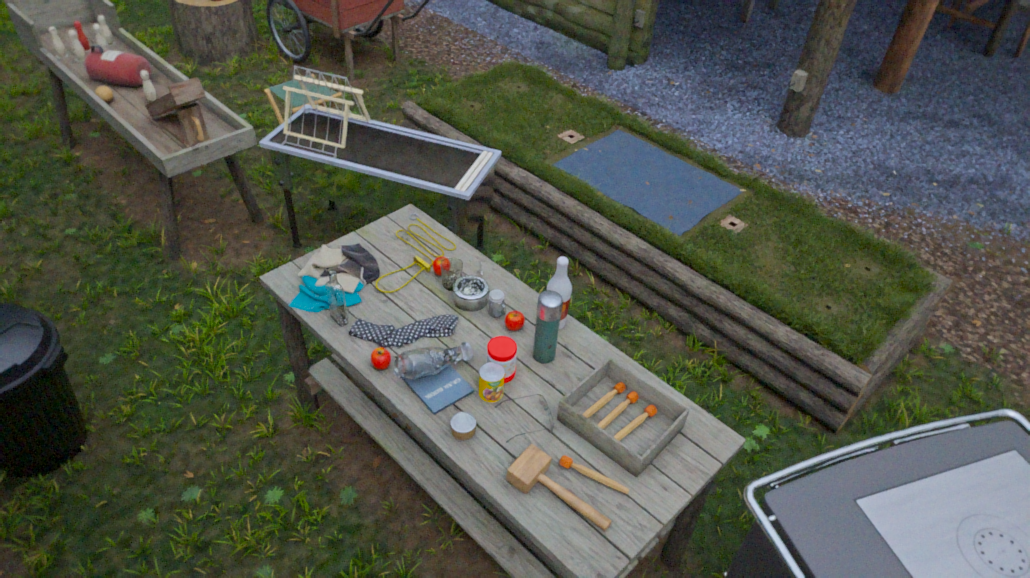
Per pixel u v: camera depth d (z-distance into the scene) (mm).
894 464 1997
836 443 3117
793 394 3194
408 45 5794
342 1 4868
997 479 1979
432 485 2550
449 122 4247
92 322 3377
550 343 2300
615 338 3506
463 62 5626
